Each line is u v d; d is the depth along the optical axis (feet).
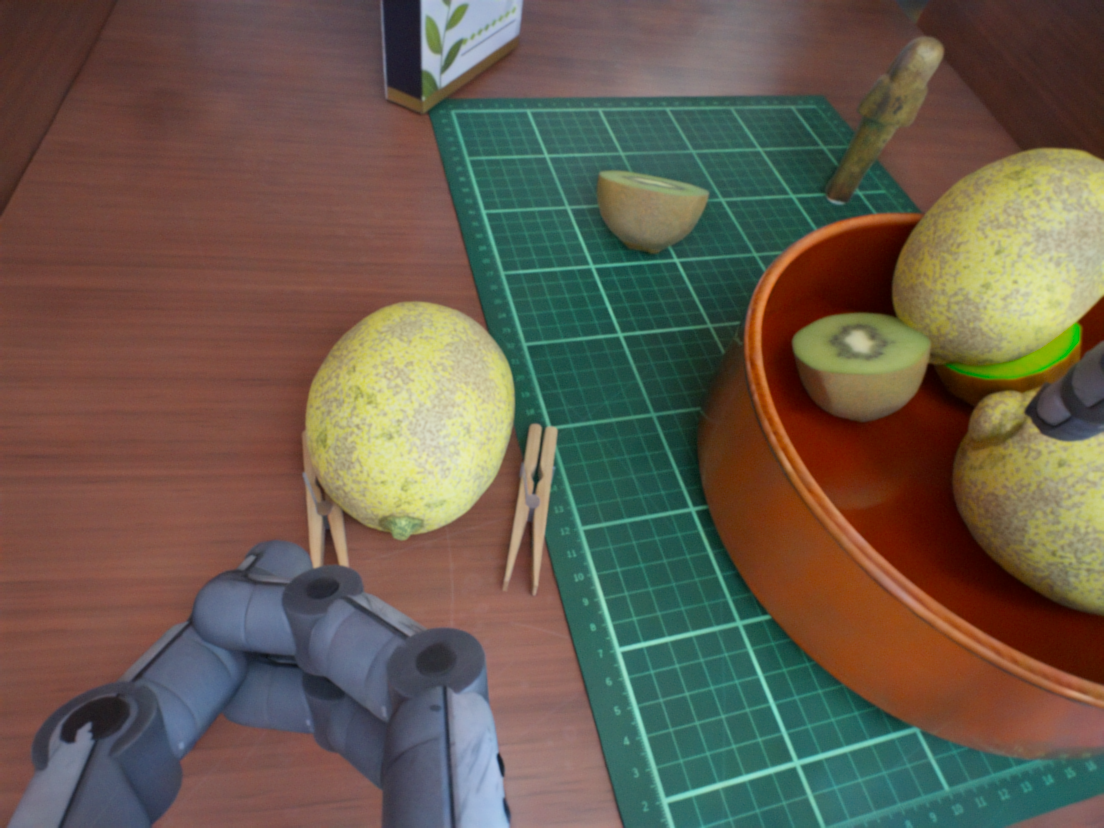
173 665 0.455
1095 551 0.753
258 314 1.080
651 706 0.804
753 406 0.797
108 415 0.941
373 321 0.816
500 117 1.476
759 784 0.770
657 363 1.121
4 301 1.029
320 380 0.798
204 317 1.062
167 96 1.376
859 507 0.941
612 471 0.987
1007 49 1.763
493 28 1.538
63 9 1.335
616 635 0.847
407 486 0.745
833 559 0.720
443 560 0.883
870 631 0.729
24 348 0.985
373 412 0.738
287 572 0.559
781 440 0.751
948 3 1.960
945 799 0.787
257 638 0.464
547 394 1.053
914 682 0.734
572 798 0.744
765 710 0.818
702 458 0.953
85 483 0.879
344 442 0.746
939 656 0.685
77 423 0.927
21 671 0.745
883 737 0.818
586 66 1.669
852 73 1.836
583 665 0.821
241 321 1.067
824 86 1.772
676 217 1.173
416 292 1.153
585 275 1.221
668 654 0.842
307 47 1.552
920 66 1.212
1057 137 1.624
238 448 0.938
